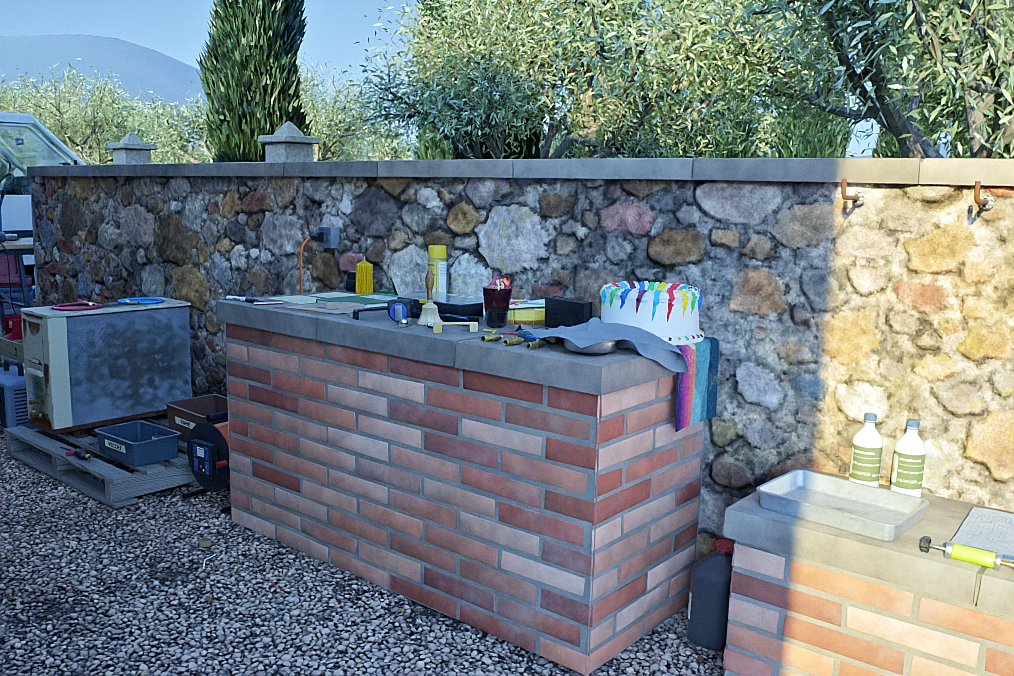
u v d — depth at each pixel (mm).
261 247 3866
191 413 3613
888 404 2218
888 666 1853
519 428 2245
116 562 2784
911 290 2163
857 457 2170
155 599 2538
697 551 2629
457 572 2448
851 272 2251
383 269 3384
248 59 15397
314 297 3176
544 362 2139
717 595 2298
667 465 2382
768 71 8289
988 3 5059
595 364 2050
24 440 3701
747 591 2046
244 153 15602
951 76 5249
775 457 2448
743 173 2376
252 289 3939
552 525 2205
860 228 2221
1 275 7819
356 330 2569
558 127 11470
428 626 2446
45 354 3633
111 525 3088
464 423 2365
